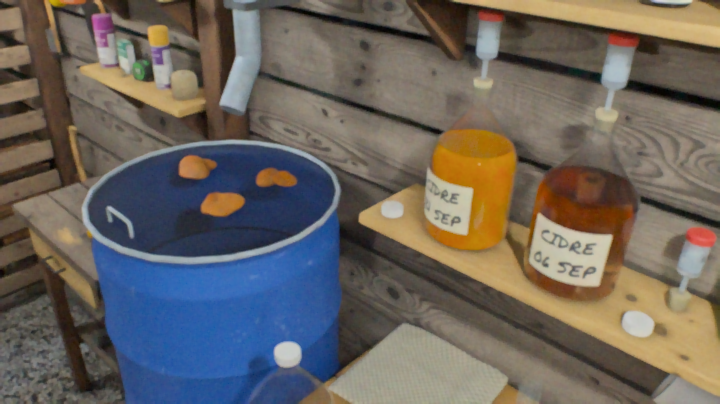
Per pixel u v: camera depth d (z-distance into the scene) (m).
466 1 0.893
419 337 1.489
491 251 1.113
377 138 1.404
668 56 0.908
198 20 1.587
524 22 1.052
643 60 0.935
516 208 1.200
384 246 1.517
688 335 0.911
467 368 1.399
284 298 1.226
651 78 0.936
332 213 1.347
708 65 0.874
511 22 1.069
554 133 1.087
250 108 1.715
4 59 2.445
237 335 1.210
